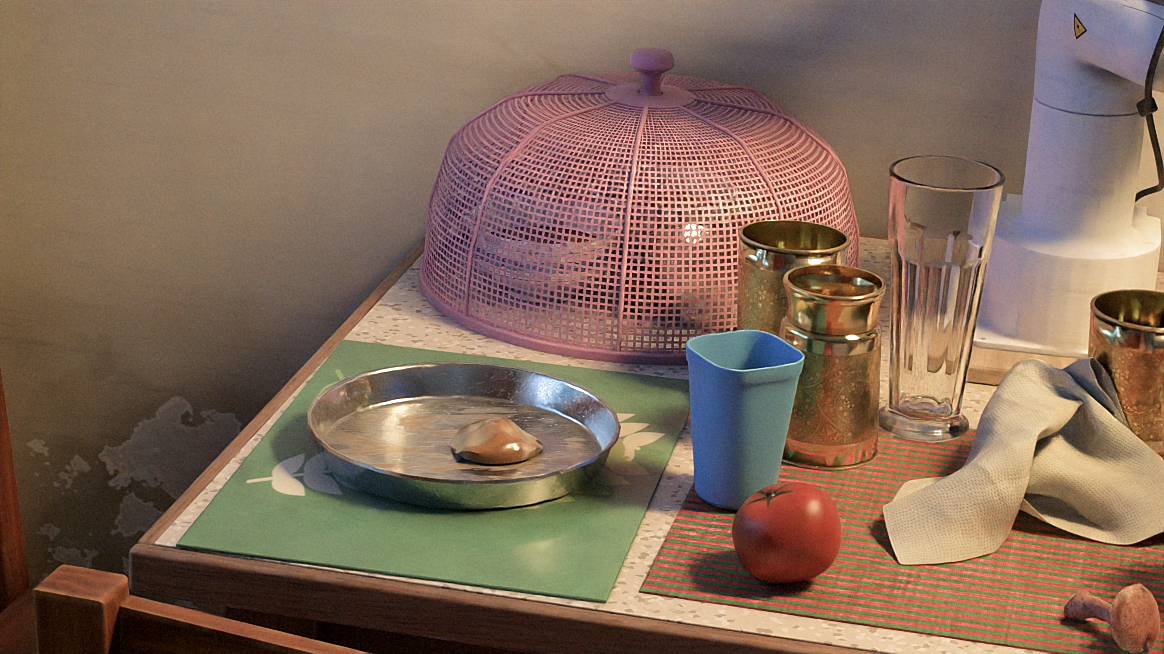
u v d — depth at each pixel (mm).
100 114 2398
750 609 1587
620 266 2144
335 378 1887
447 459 1762
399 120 2335
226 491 1702
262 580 1610
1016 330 1974
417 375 1854
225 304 2431
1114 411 1744
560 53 2283
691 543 1665
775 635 1558
